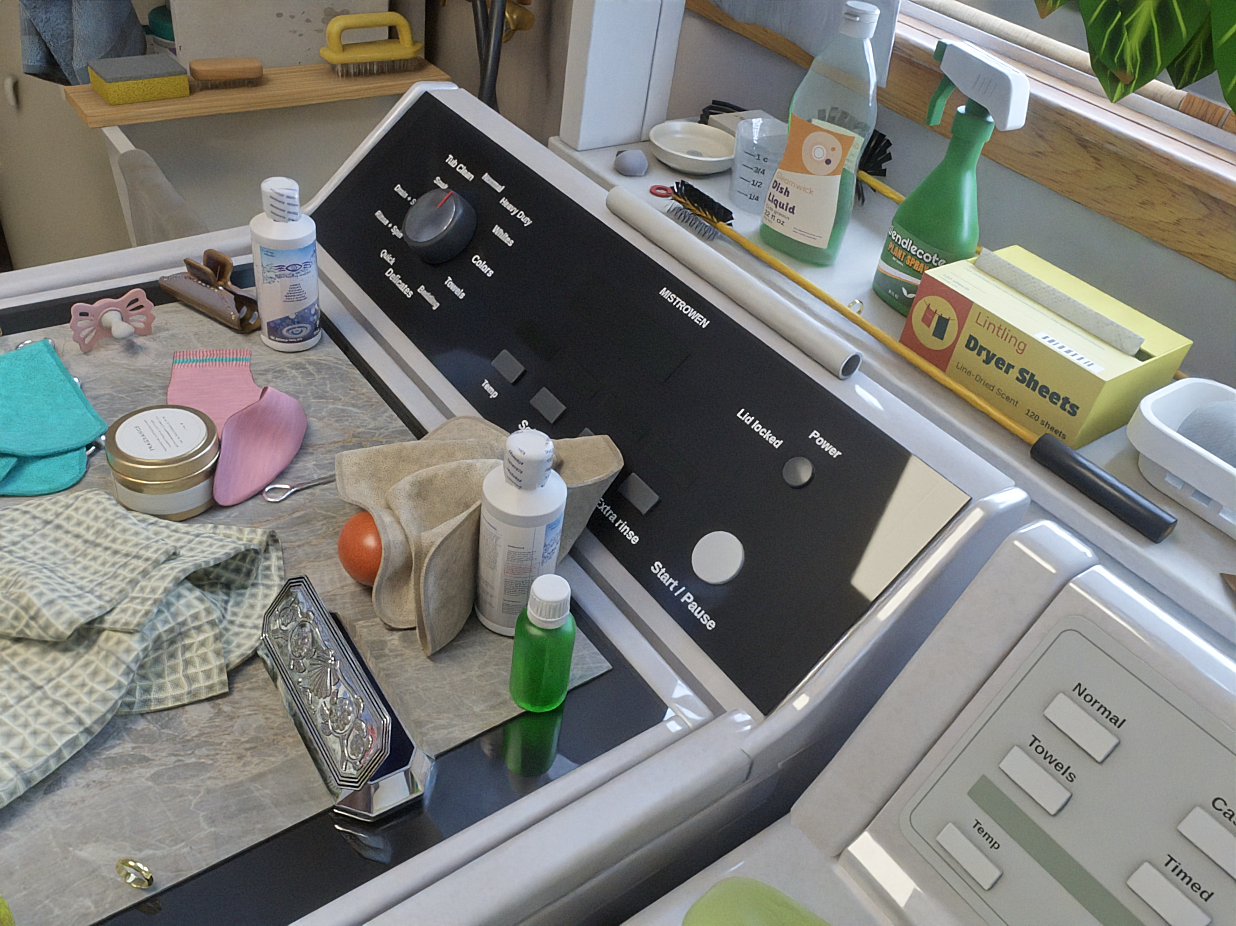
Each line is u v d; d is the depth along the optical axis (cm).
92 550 58.5
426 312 84.0
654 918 53.4
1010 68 80.7
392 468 66.4
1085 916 49.3
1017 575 53.5
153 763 52.0
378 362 82.0
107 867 47.6
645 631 65.0
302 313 79.4
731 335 69.9
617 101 111.8
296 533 66.0
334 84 149.6
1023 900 51.1
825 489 62.5
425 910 47.5
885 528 59.9
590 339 75.3
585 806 52.5
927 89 105.8
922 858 54.7
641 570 65.9
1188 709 48.0
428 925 47.0
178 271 88.5
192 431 65.0
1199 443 74.6
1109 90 59.6
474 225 85.0
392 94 154.2
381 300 87.0
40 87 201.9
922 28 106.4
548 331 77.4
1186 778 47.6
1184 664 48.6
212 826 49.8
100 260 86.8
